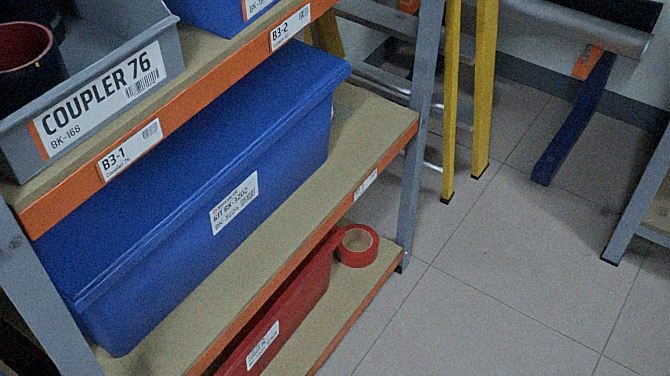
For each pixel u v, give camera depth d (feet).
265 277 3.523
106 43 2.366
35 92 1.923
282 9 2.552
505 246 6.076
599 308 5.607
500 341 5.395
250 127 3.240
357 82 6.361
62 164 1.956
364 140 4.266
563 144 6.738
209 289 3.472
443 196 6.390
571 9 5.878
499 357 5.295
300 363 4.842
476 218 6.313
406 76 7.544
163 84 2.206
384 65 8.018
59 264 2.668
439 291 5.738
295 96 3.405
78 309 2.596
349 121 4.396
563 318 5.542
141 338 3.229
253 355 4.432
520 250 6.043
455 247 6.072
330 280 5.352
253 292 3.457
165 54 2.151
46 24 2.268
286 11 2.581
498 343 5.383
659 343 5.373
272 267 3.568
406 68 7.973
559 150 6.677
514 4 6.036
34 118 1.828
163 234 2.854
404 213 5.380
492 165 6.811
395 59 8.101
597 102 7.142
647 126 7.125
